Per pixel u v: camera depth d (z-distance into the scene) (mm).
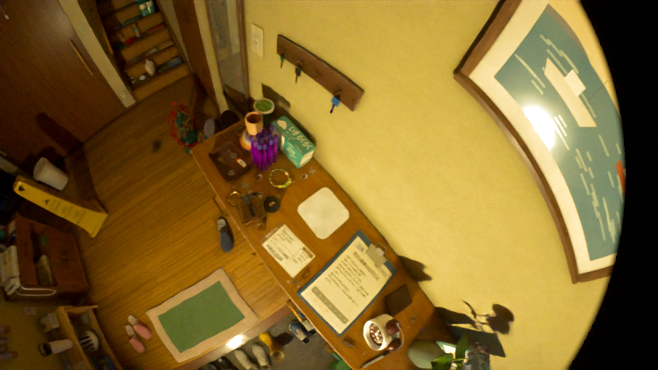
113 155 1760
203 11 788
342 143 577
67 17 777
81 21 909
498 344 218
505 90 137
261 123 662
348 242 626
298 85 591
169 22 1834
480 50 139
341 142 578
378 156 473
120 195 1570
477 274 298
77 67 1202
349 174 632
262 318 1207
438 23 177
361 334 487
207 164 746
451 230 349
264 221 658
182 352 1029
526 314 143
